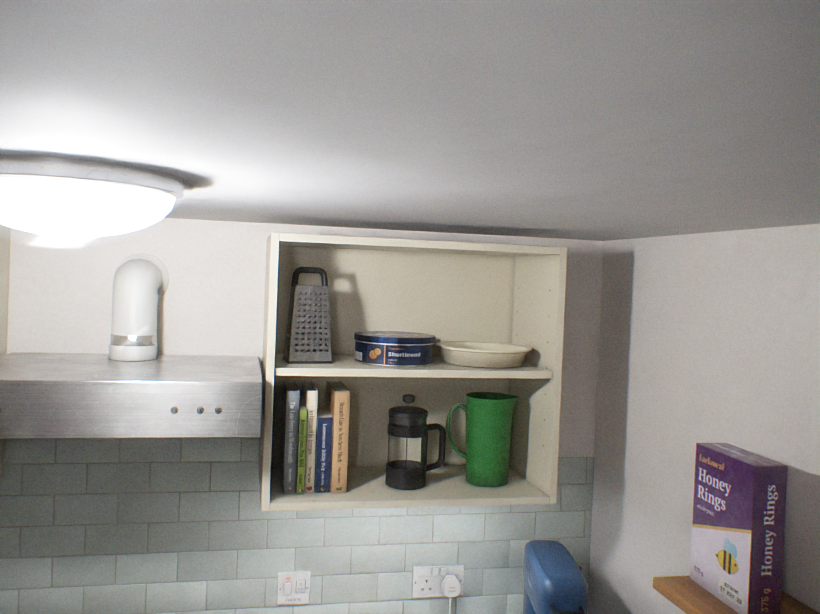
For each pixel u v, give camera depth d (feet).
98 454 6.117
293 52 1.372
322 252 6.391
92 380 4.672
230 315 6.314
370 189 3.527
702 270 5.475
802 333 4.477
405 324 6.557
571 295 6.946
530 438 6.235
